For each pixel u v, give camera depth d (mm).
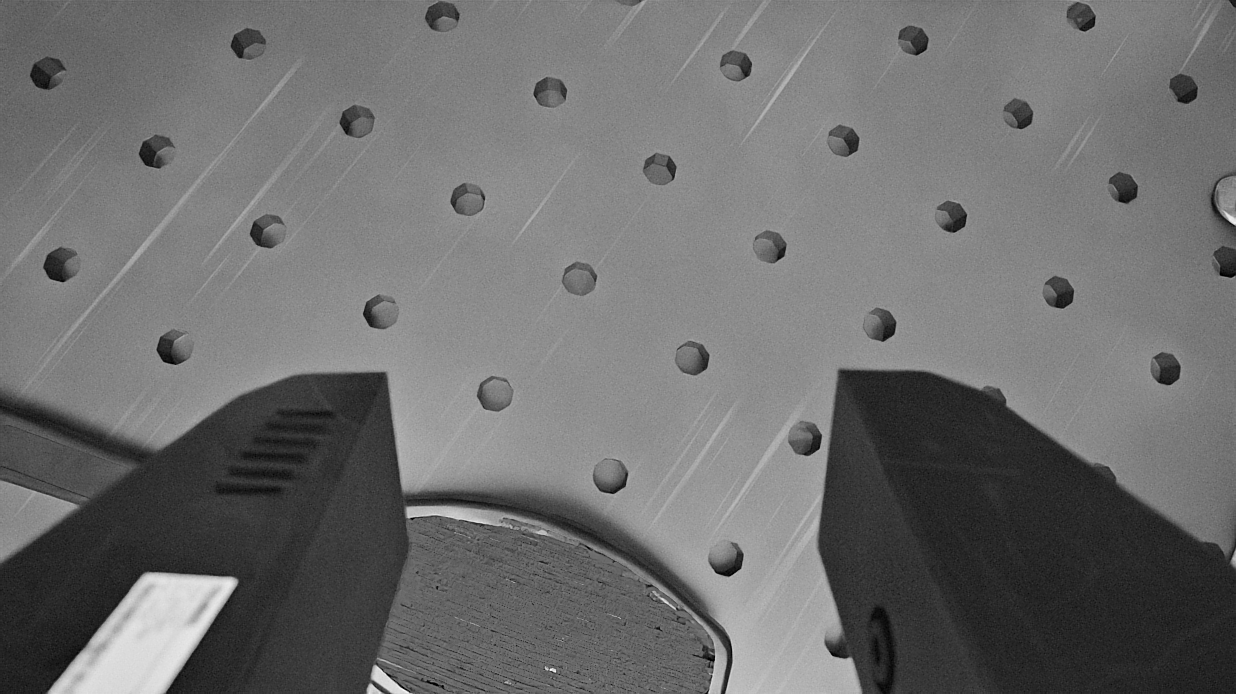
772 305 339
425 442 322
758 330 337
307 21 340
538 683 282
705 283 338
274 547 75
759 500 328
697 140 346
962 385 99
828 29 356
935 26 360
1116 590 71
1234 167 362
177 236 325
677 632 291
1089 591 70
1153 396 345
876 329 353
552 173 339
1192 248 355
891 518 83
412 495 319
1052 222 352
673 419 330
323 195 331
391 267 330
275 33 339
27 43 331
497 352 328
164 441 315
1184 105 364
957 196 351
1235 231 358
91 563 73
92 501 81
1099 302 349
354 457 89
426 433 322
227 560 74
